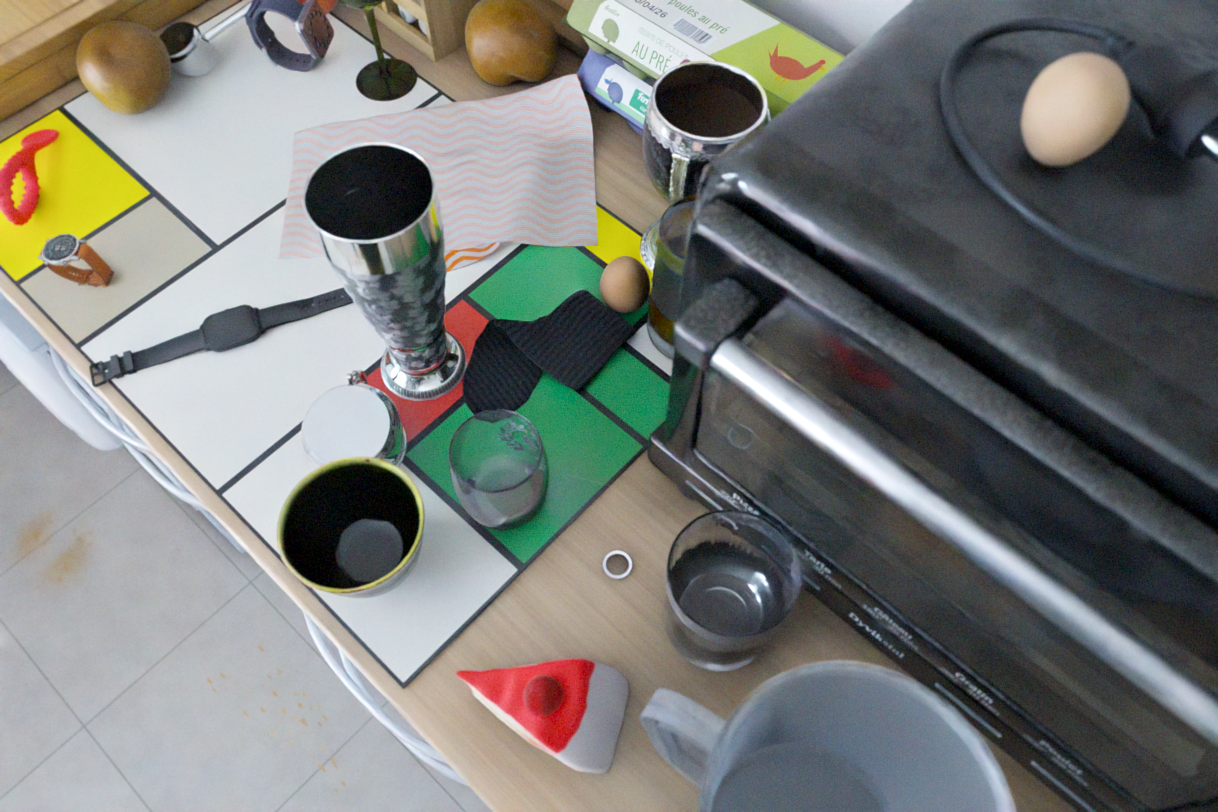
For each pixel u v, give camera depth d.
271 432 0.757
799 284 0.444
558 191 0.877
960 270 0.427
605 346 0.782
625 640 0.679
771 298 0.460
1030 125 0.438
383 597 0.691
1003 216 0.447
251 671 1.573
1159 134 0.456
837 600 0.645
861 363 0.443
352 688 0.766
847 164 0.462
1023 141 0.470
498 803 0.625
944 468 0.452
